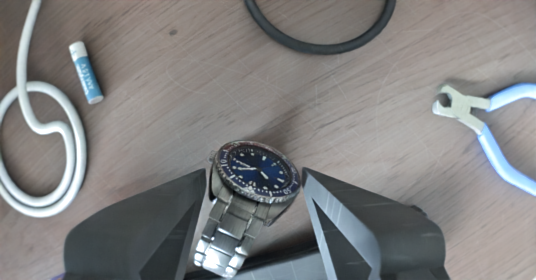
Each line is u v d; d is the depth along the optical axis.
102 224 0.075
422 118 0.187
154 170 0.195
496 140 0.187
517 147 0.187
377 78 0.186
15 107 0.194
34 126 0.179
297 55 0.186
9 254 0.206
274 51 0.187
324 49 0.179
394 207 0.090
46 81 0.192
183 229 0.116
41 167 0.198
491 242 0.193
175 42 0.188
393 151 0.190
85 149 0.192
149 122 0.192
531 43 0.180
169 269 0.102
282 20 0.185
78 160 0.189
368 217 0.084
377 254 0.072
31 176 0.198
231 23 0.186
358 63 0.186
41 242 0.203
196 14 0.186
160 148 0.194
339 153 0.191
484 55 0.182
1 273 0.208
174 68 0.189
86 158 0.196
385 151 0.190
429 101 0.186
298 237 0.196
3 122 0.196
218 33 0.186
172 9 0.186
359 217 0.085
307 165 0.192
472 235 0.193
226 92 0.189
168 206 0.093
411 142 0.189
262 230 0.196
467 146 0.188
